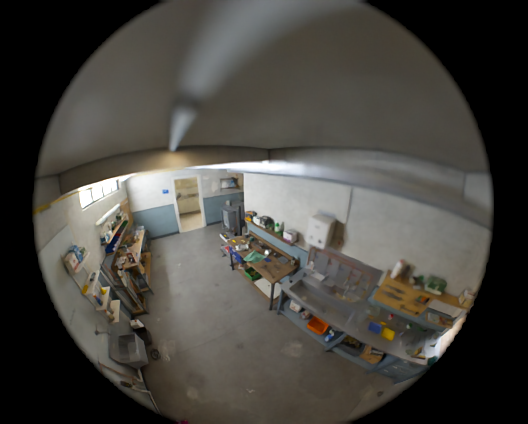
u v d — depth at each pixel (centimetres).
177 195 628.1
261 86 33.0
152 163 117.3
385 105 26.1
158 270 270.0
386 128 44.6
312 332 144.1
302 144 151.5
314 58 17.0
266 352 129.2
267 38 12.3
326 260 171.2
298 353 123.7
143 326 112.8
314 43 12.1
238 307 212.8
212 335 149.7
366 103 30.5
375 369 47.3
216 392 56.0
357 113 41.1
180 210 639.9
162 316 157.2
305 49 14.5
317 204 170.9
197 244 410.7
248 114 60.0
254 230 305.7
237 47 11.6
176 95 30.3
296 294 170.3
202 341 135.0
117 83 10.6
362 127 55.7
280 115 60.8
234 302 223.3
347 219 141.0
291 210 209.1
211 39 8.9
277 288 244.4
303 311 180.0
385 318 86.6
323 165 152.3
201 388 56.4
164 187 396.7
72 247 42.0
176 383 50.3
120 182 253.4
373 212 114.7
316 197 170.1
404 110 22.3
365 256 126.3
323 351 119.0
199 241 429.0
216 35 8.2
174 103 35.6
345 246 147.0
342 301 132.7
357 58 12.3
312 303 152.0
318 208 170.8
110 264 131.8
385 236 105.7
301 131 90.9
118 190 236.7
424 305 52.8
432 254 58.9
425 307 50.6
